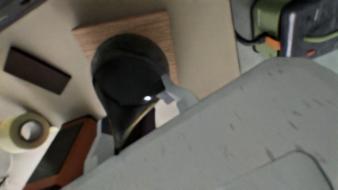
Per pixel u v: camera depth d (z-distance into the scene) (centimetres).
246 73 7.0
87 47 15.1
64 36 15.9
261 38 73.2
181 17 16.1
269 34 71.7
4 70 17.0
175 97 10.4
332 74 5.1
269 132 5.4
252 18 79.1
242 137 5.7
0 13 10.0
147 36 15.1
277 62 6.4
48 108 22.0
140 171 7.2
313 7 54.2
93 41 14.8
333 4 54.3
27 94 20.0
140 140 8.2
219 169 5.6
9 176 33.1
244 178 5.3
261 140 5.4
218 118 6.5
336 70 90.8
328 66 94.9
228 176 5.3
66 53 17.1
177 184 6.1
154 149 7.4
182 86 22.3
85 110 23.1
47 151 19.6
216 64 20.5
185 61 19.6
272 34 69.5
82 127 21.2
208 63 20.2
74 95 21.0
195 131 6.8
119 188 7.3
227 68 21.1
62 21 15.0
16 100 20.4
